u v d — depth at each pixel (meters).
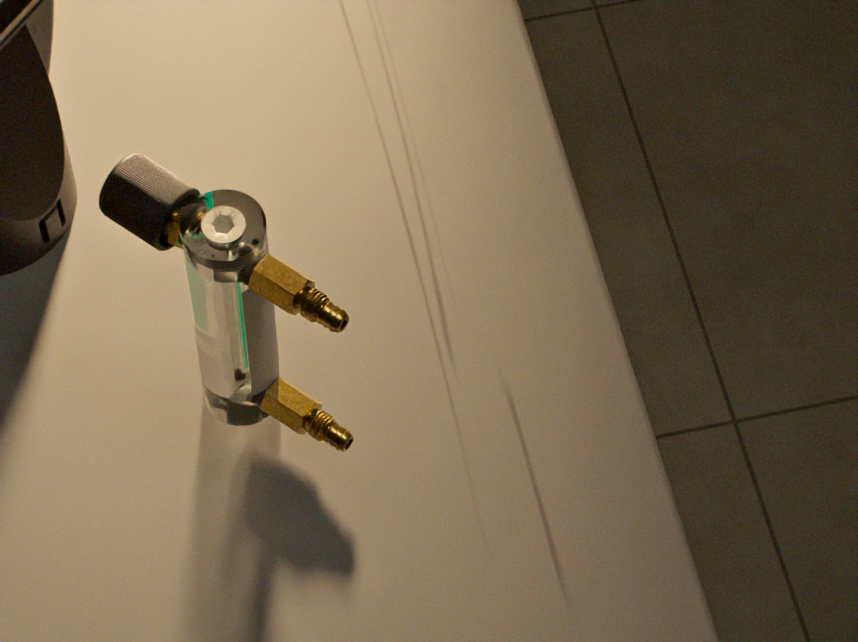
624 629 0.675
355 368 0.717
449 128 0.759
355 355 0.720
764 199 1.633
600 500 0.695
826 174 1.642
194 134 0.760
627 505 0.694
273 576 0.685
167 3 0.785
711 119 1.666
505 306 0.727
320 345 0.721
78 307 0.729
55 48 0.777
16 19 0.702
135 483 0.700
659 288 1.601
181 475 0.701
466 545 0.688
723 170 1.646
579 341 0.720
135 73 0.772
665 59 1.692
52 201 0.726
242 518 0.694
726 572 1.499
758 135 1.659
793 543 1.508
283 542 0.690
